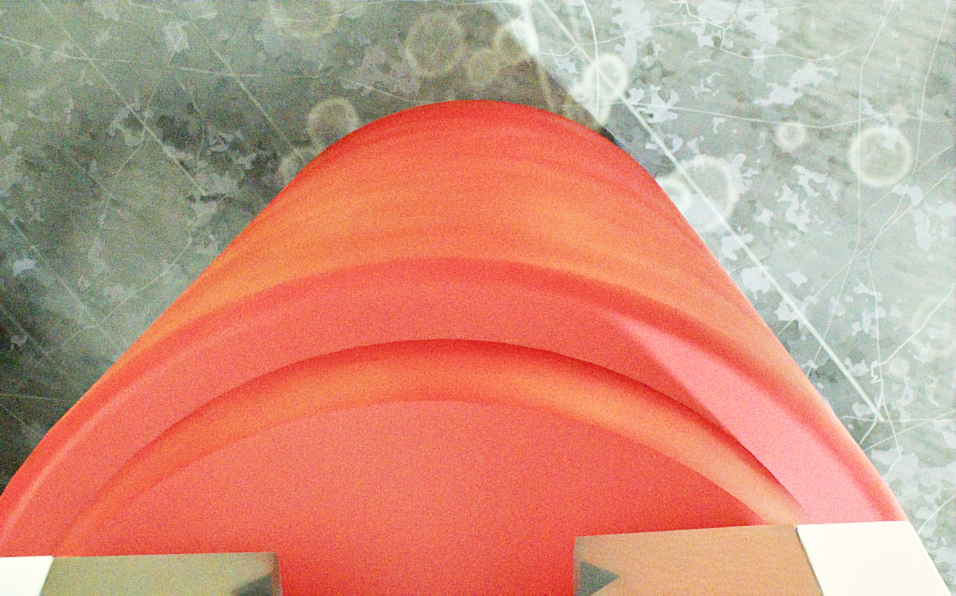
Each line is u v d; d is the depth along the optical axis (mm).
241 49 292
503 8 291
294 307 133
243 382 133
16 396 297
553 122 271
